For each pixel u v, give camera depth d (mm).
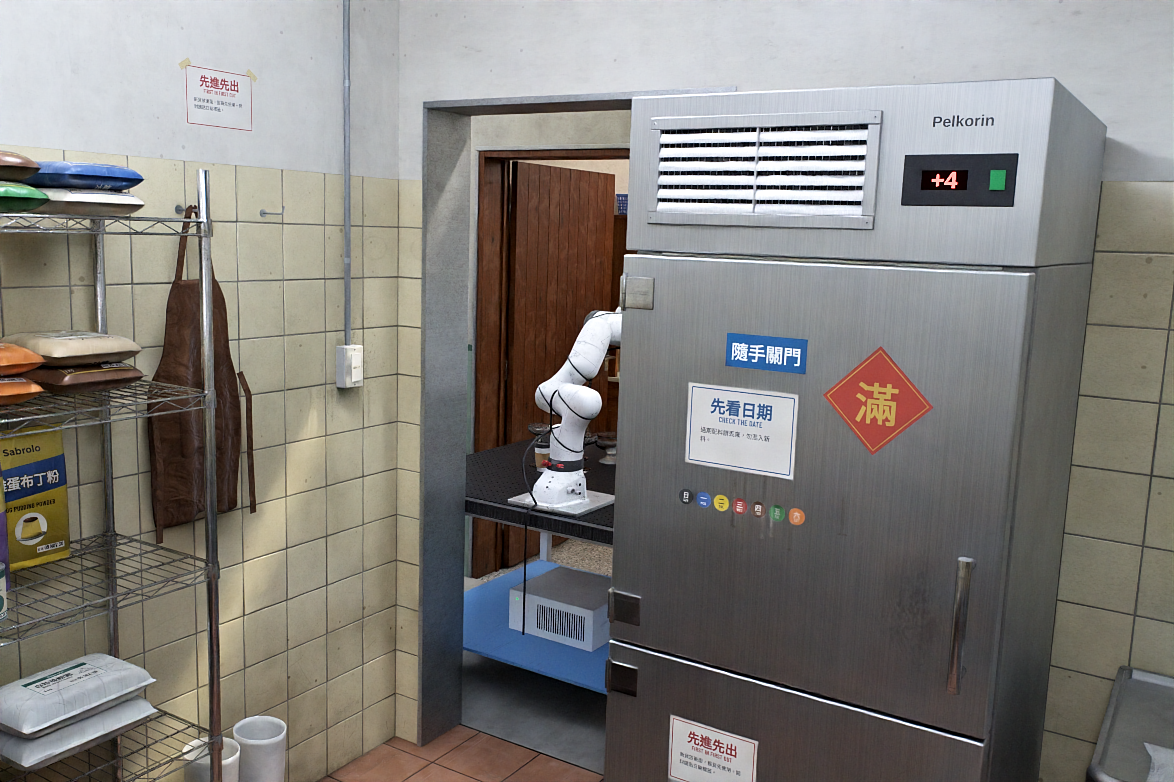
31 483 2178
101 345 2107
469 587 4912
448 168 3193
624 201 5947
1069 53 2164
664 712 1996
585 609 3630
